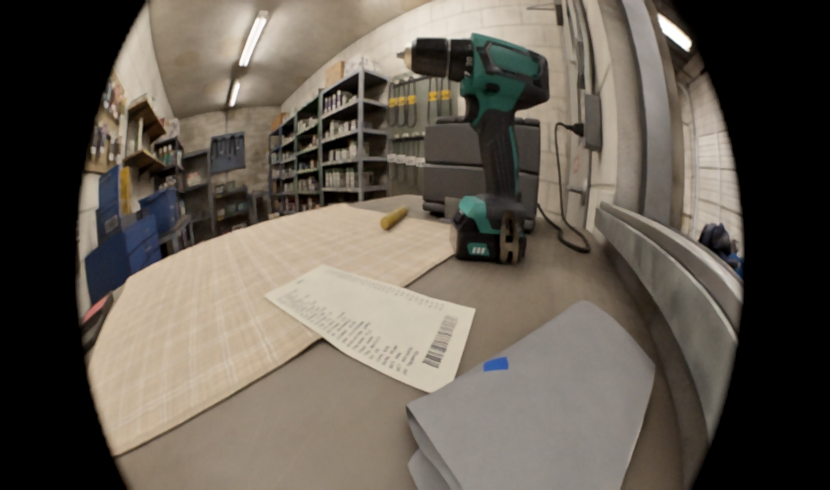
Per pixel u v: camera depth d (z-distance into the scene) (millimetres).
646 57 99
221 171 3496
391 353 111
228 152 3534
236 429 58
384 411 81
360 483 54
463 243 221
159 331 80
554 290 168
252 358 93
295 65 2688
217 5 654
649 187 180
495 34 1382
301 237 297
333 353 109
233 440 53
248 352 96
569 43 665
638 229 116
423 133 2120
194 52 986
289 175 3599
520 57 160
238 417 63
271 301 140
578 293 161
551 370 67
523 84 170
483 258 225
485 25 1401
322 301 149
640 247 108
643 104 149
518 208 212
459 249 224
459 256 226
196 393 60
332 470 57
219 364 82
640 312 126
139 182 744
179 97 1540
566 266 217
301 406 78
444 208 418
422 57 177
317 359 104
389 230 325
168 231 934
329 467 58
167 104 1327
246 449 53
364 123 2292
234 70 1989
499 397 61
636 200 221
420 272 196
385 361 106
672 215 160
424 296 163
